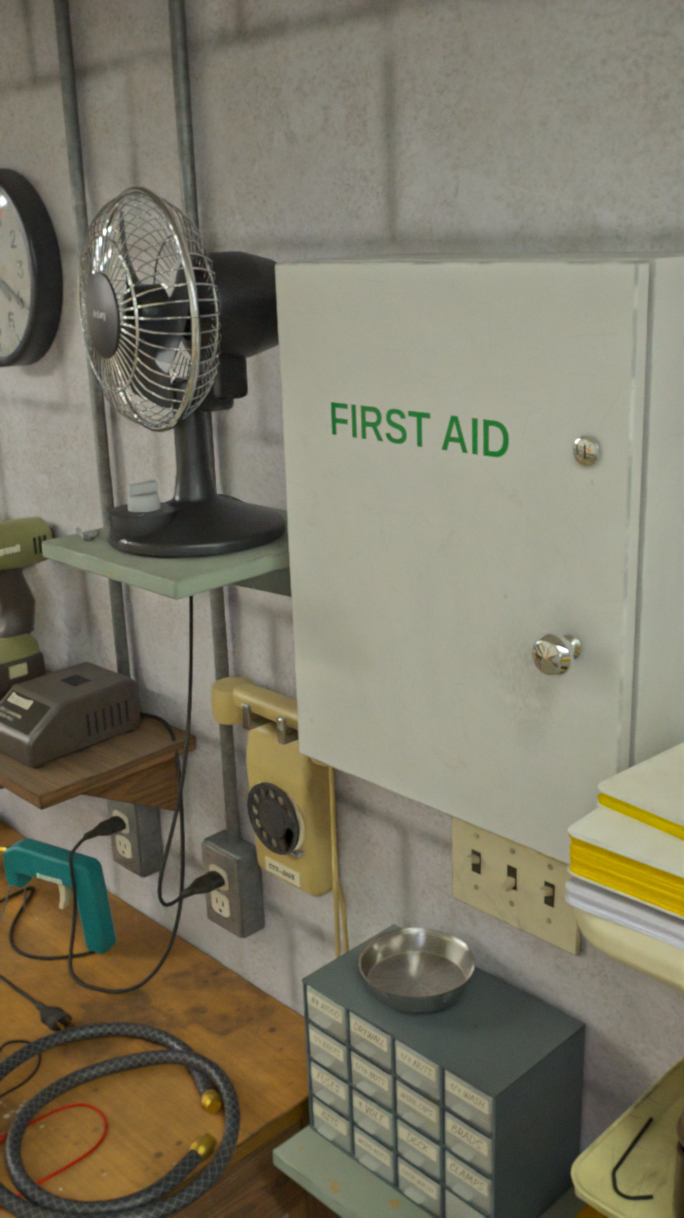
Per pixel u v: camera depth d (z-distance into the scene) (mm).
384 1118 1195
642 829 659
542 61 944
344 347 971
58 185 1476
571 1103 1169
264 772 1371
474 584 930
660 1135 801
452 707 981
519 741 936
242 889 1494
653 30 870
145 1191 1223
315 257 1181
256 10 1158
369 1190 1212
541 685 906
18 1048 1476
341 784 1353
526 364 844
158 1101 1378
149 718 1604
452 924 1273
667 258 782
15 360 1578
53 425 1622
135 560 1126
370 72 1074
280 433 1284
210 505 1174
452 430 909
